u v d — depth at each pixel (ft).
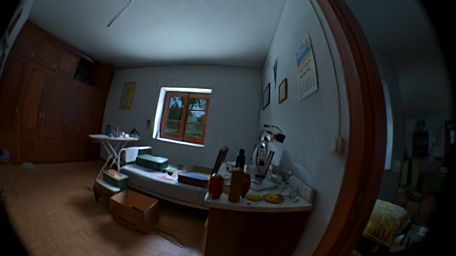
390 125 2.390
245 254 1.377
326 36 1.390
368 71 0.808
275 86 4.622
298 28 2.367
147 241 2.638
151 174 5.114
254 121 7.551
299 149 2.342
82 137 6.595
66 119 5.070
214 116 7.811
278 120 3.989
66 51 3.915
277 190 2.036
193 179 4.844
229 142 7.547
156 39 5.650
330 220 0.902
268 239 1.387
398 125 2.193
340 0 0.993
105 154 8.353
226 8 3.699
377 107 0.757
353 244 0.587
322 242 0.835
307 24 1.909
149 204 4.106
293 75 2.923
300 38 2.349
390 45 1.838
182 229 3.774
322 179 1.418
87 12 2.513
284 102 3.553
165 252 2.413
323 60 1.596
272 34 4.694
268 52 6.005
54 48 2.846
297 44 2.555
